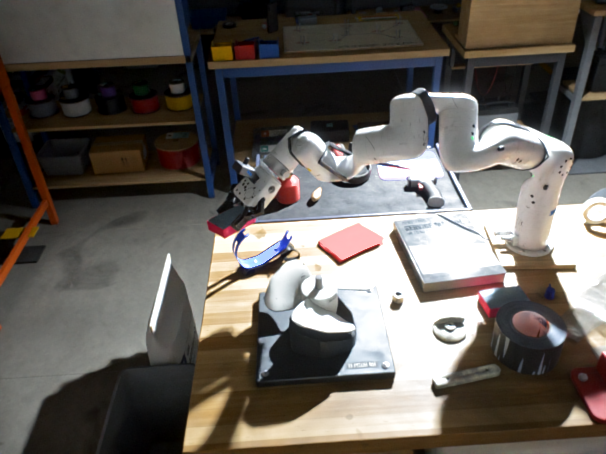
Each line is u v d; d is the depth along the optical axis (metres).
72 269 2.992
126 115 3.322
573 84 3.434
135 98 3.291
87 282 2.901
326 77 5.095
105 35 2.923
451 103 1.242
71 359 2.484
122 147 3.492
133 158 3.488
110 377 2.394
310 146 1.351
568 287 1.437
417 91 1.239
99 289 2.853
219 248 1.623
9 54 2.955
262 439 1.116
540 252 1.517
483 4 2.953
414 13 3.611
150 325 1.855
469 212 1.723
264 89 4.920
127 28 2.908
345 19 3.360
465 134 1.231
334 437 1.114
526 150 1.277
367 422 1.138
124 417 1.906
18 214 3.442
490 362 1.250
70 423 2.217
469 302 1.405
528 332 1.296
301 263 1.392
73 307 2.754
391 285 1.466
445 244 1.547
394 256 1.563
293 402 1.184
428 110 1.235
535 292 1.426
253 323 1.374
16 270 3.003
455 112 1.240
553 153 1.364
